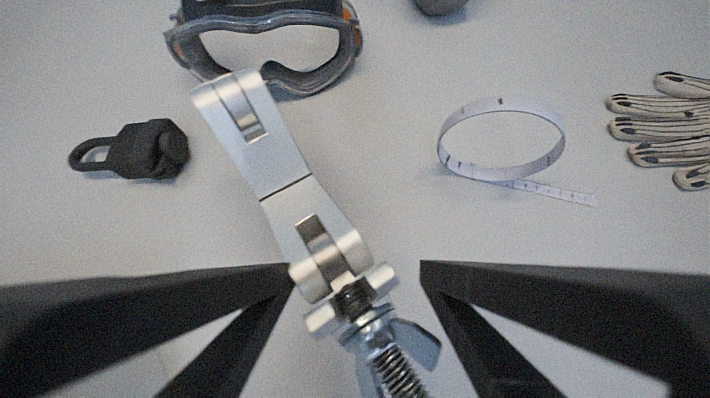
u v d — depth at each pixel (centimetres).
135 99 25.8
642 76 27.5
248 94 11.0
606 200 21.5
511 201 21.4
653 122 23.6
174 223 20.5
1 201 21.2
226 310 5.6
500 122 24.8
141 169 19.9
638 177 22.4
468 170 22.4
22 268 19.0
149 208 21.0
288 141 12.1
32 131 24.1
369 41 29.6
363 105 25.6
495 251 19.7
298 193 12.2
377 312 8.2
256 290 6.9
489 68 27.9
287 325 17.6
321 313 7.2
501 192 21.8
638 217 20.9
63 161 22.8
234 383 5.9
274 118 11.6
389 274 7.6
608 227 20.5
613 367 16.6
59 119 24.7
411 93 26.3
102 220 20.6
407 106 25.6
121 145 20.1
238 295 6.0
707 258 19.6
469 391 16.1
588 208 21.2
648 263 19.4
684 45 29.6
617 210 21.1
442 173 22.5
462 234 20.2
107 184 21.9
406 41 29.6
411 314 17.9
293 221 10.9
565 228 20.5
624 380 16.4
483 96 26.2
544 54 28.8
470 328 6.8
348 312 9.1
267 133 11.7
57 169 22.5
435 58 28.5
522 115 25.2
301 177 12.7
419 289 18.5
